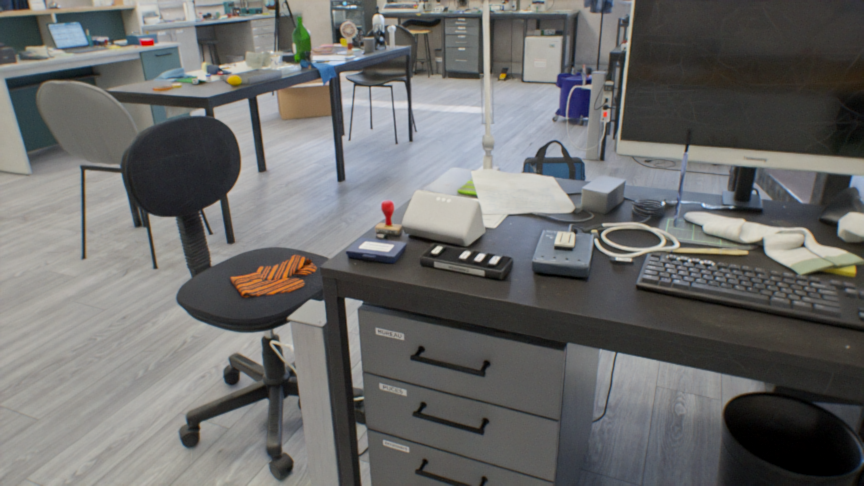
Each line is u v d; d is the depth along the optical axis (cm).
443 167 423.4
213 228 328.2
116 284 269.7
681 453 168.0
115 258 295.2
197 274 172.6
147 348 222.0
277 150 475.1
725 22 116.6
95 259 294.6
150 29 664.8
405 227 122.1
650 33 122.4
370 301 110.4
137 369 210.0
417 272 108.7
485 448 116.9
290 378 182.3
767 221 127.1
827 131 116.6
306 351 123.7
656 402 188.1
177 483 161.9
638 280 101.6
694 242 117.6
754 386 194.3
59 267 287.1
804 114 117.1
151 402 193.4
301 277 168.0
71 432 181.2
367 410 125.9
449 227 117.4
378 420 125.7
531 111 589.1
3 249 308.2
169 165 159.8
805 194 162.1
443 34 765.7
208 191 171.8
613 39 756.2
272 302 155.5
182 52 713.9
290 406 190.1
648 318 92.7
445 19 757.3
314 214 344.4
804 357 83.0
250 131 536.8
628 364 206.6
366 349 119.6
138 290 263.9
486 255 109.7
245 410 188.8
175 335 229.7
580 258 106.1
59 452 173.6
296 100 575.0
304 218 339.0
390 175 409.0
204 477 163.7
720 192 363.7
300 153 465.5
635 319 92.5
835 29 110.2
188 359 214.9
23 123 475.2
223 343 223.9
